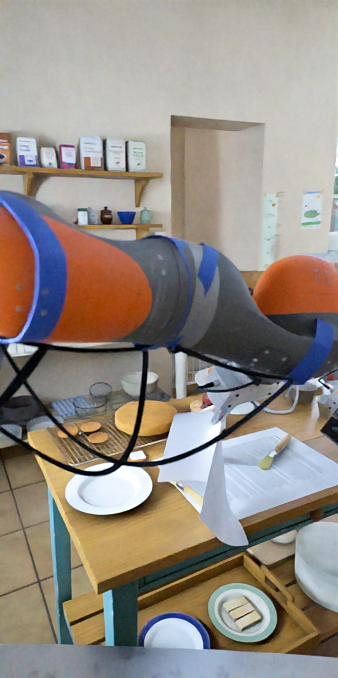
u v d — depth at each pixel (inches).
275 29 129.80
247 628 52.32
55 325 15.83
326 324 23.21
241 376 29.11
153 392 123.87
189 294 19.65
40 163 109.24
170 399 118.95
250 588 57.05
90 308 16.20
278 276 24.19
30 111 105.99
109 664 31.31
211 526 32.84
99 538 36.17
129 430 51.26
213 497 33.29
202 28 120.22
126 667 31.09
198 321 20.38
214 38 122.27
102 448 49.82
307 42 135.39
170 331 20.18
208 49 122.16
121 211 114.79
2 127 104.11
